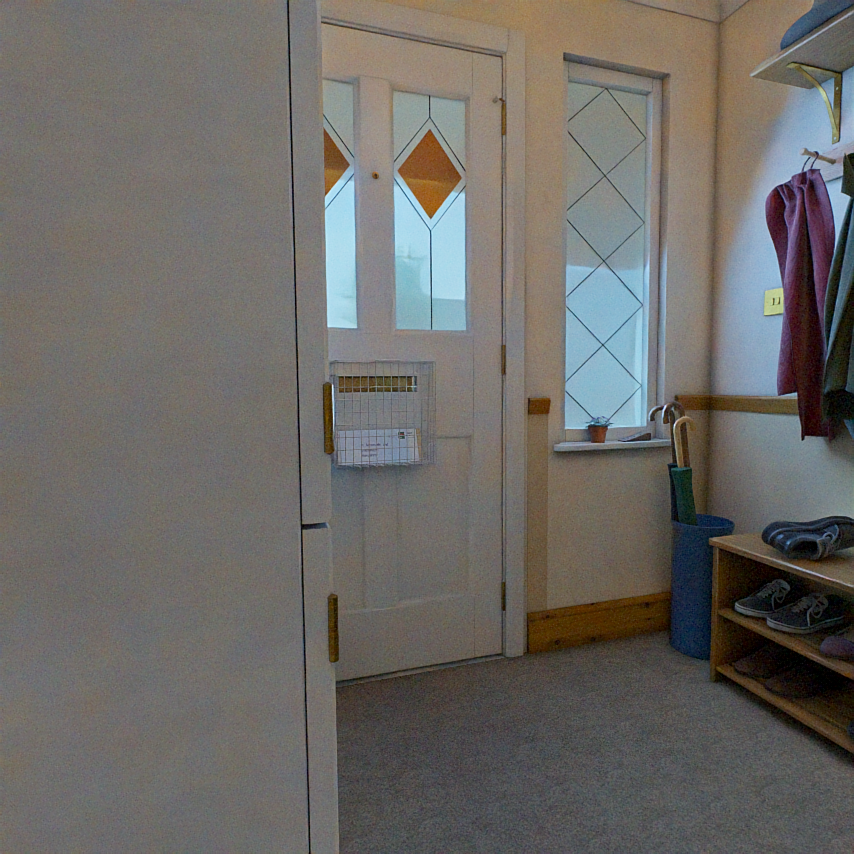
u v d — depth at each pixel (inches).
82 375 12.46
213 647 13.71
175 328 12.99
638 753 56.06
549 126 73.54
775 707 63.80
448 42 68.56
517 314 73.11
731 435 81.00
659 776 52.75
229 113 13.05
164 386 12.99
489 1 69.87
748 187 77.05
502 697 66.33
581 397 81.02
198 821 13.87
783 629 61.39
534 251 74.02
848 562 58.81
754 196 76.18
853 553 61.88
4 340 11.96
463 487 73.58
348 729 60.41
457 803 49.57
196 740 13.73
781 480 73.47
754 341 76.86
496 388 73.75
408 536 71.50
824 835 45.71
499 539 75.32
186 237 12.94
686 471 74.57
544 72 72.82
